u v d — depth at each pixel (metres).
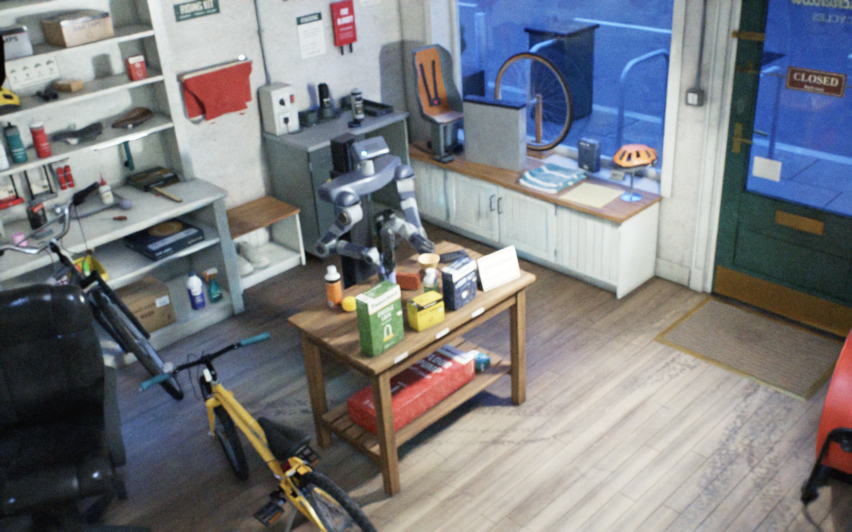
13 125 4.308
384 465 3.654
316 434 4.030
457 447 3.987
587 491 3.680
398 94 6.391
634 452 3.885
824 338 4.601
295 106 5.550
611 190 5.178
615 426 4.056
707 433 3.972
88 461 3.204
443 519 3.583
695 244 5.017
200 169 5.374
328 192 4.192
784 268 4.690
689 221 5.018
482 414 4.196
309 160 5.348
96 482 3.170
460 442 4.018
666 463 3.808
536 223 5.358
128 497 3.814
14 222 4.619
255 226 5.339
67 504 3.430
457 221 5.899
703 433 3.974
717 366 4.436
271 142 5.596
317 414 3.943
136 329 4.630
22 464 3.284
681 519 3.505
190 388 4.538
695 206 4.950
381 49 6.142
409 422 3.849
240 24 5.273
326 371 4.606
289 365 4.678
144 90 4.942
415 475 3.833
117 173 4.975
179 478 3.908
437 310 3.593
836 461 3.353
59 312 3.369
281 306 5.261
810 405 4.110
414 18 6.071
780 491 3.613
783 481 3.665
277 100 5.435
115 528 3.513
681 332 4.734
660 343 4.658
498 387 4.386
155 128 4.771
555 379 4.419
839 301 4.520
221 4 5.142
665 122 4.870
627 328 4.813
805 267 4.596
